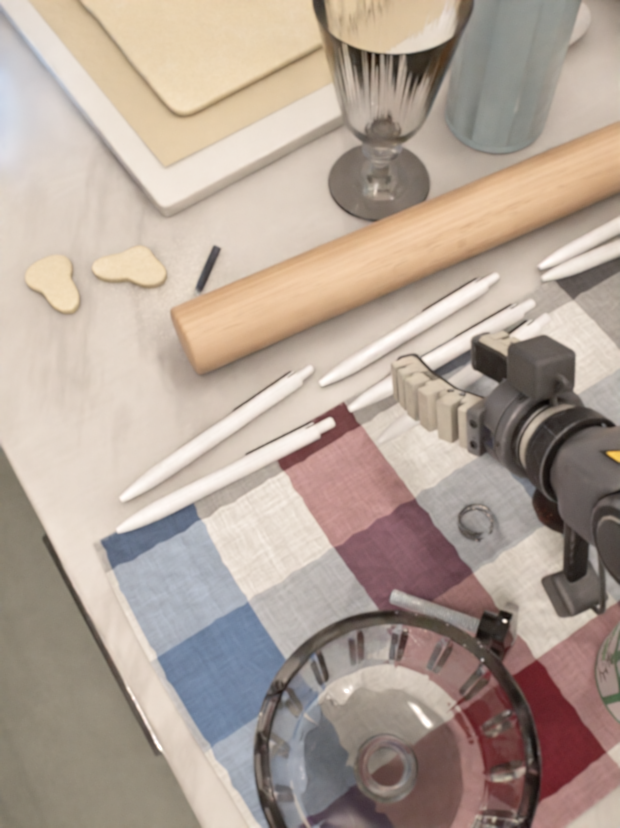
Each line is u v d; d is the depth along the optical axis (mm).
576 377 538
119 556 493
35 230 601
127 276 576
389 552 491
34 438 529
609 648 419
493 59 553
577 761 439
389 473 512
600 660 438
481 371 508
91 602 483
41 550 1386
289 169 621
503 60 550
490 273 576
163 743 449
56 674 1298
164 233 597
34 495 512
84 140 638
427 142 629
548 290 568
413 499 505
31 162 629
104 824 1205
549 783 435
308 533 497
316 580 484
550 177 556
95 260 588
